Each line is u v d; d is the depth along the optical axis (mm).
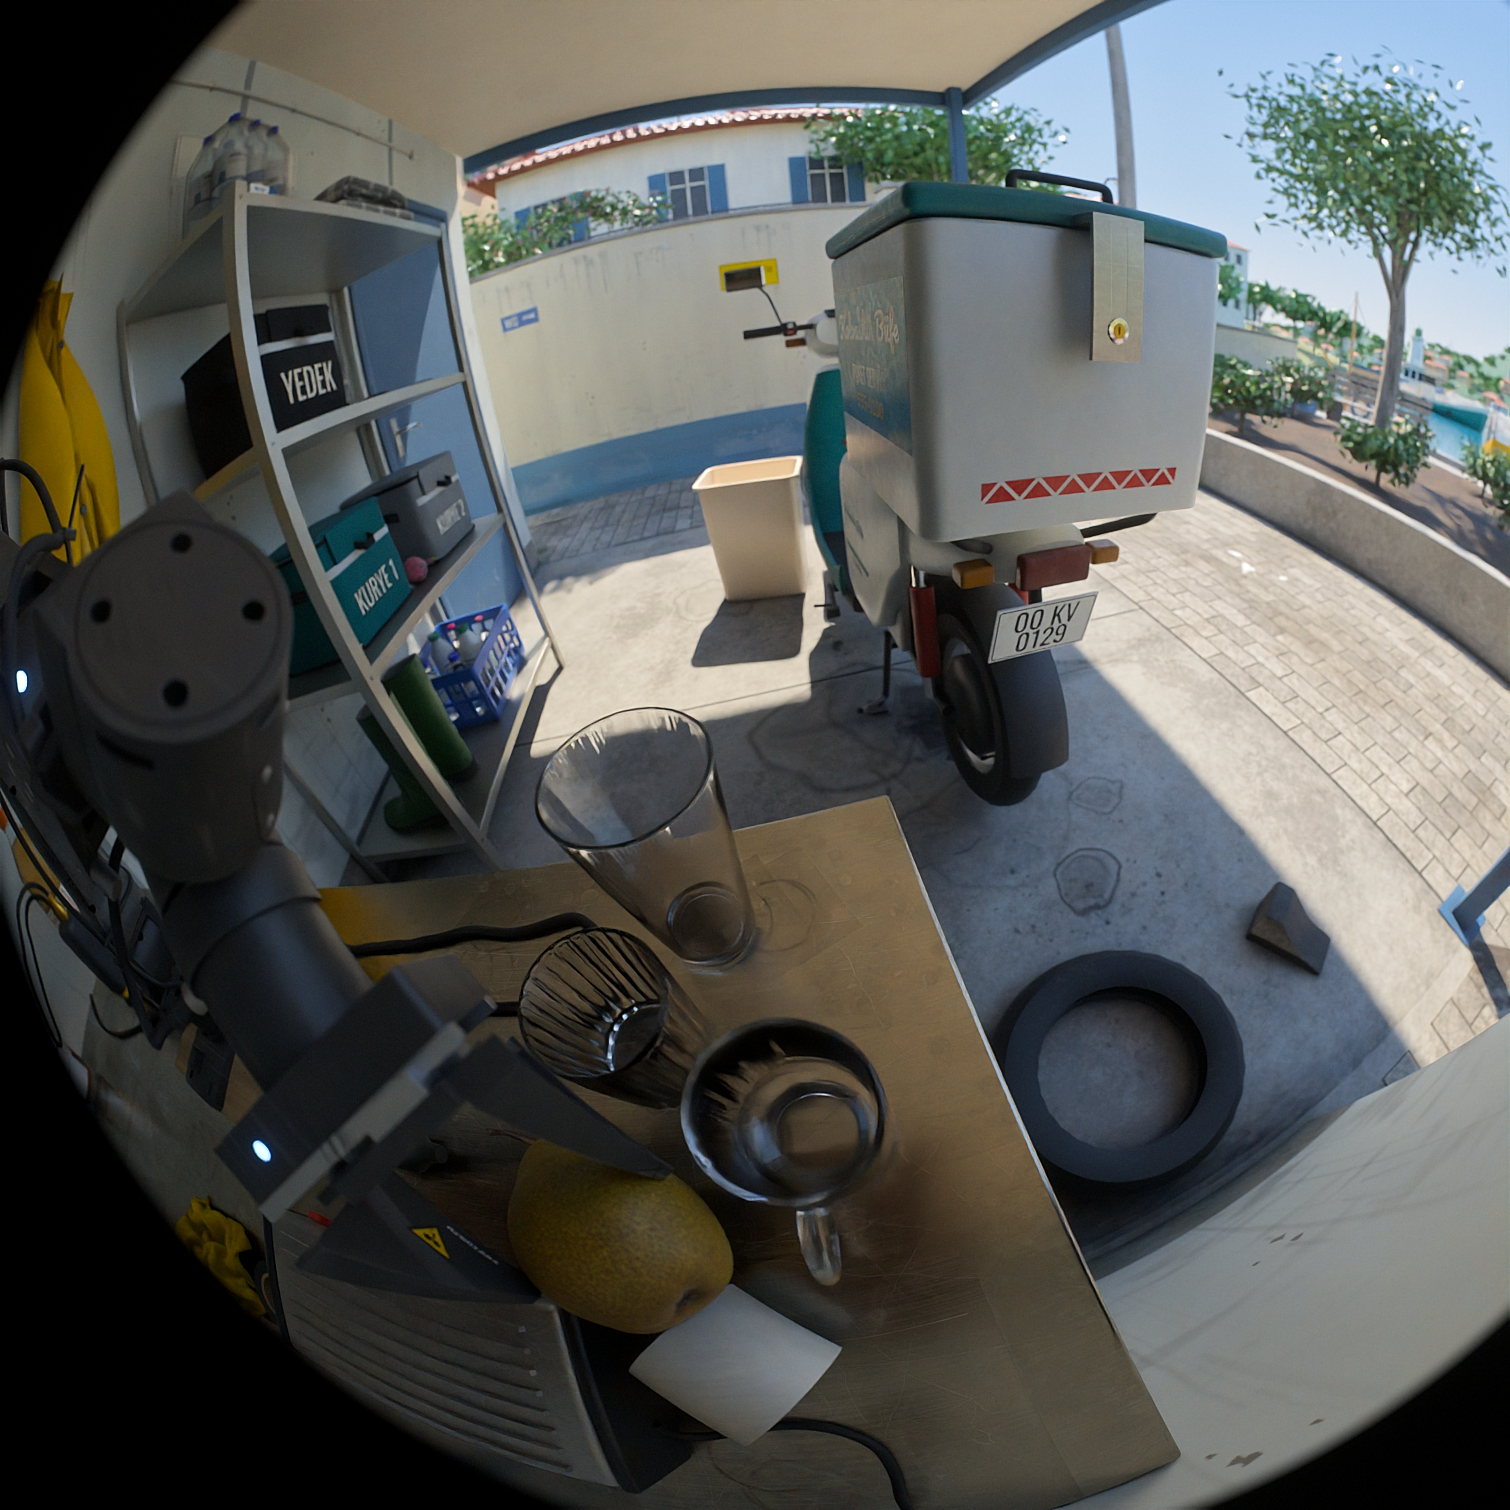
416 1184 131
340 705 1027
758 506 1934
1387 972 700
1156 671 1622
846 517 1332
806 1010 266
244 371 376
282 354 495
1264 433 3512
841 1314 122
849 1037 252
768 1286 133
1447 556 1561
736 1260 144
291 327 497
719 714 1598
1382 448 2269
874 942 301
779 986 279
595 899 326
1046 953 935
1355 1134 323
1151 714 1463
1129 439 607
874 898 327
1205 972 837
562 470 3571
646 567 2546
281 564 641
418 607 965
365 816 1035
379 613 880
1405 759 1154
